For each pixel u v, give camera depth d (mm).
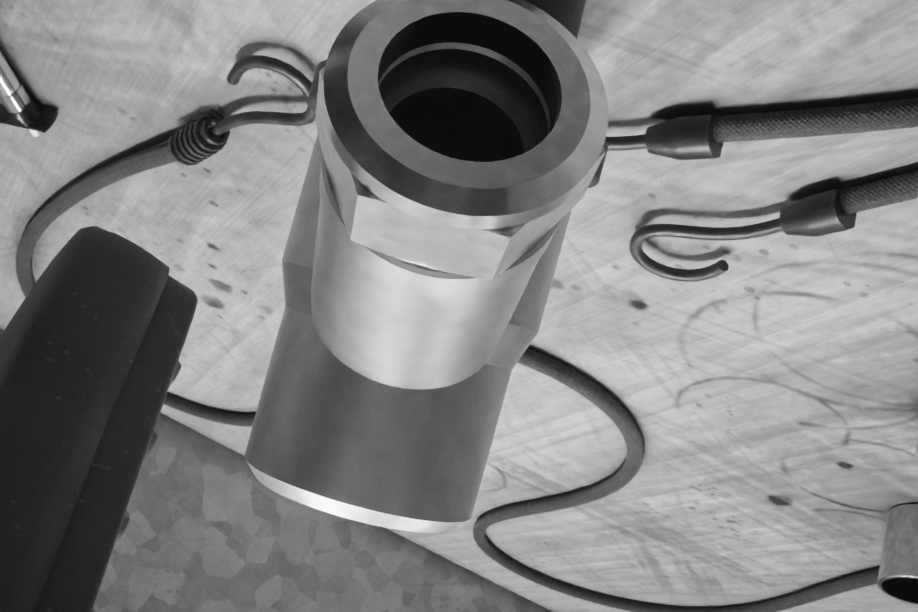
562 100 129
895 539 471
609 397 474
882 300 351
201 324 567
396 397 169
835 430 440
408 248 132
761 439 469
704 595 692
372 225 130
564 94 130
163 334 81
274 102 367
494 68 141
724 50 279
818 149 300
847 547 545
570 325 436
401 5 131
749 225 331
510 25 133
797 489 503
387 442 169
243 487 755
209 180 430
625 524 622
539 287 179
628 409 487
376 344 158
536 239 138
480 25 135
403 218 127
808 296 363
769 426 456
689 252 364
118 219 489
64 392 69
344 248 141
